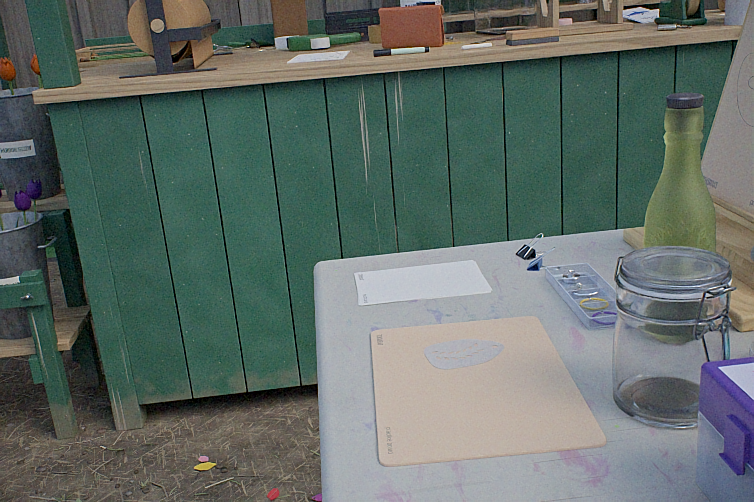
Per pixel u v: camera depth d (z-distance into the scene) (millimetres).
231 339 2089
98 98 1850
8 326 2104
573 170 2035
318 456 1948
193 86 1861
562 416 632
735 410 476
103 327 2044
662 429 609
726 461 481
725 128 907
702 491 536
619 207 2078
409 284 934
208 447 2027
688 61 1976
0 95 2334
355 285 949
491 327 800
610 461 576
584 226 2085
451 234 2058
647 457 577
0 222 2168
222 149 1935
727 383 489
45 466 1999
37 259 2095
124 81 1886
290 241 2022
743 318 747
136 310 2040
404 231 2043
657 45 1935
